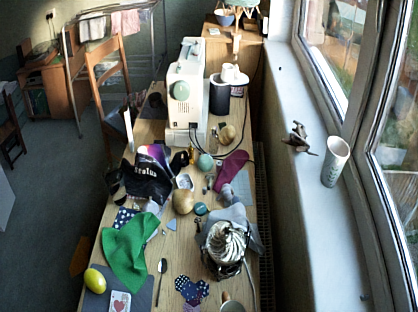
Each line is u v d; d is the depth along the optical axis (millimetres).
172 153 1107
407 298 335
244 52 1460
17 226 1593
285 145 990
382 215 497
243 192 973
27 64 2076
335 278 515
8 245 1454
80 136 2327
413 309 311
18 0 2012
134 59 2525
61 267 1450
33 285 1302
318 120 918
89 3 2164
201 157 1038
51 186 1923
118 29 1848
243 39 1404
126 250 769
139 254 782
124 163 987
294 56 1293
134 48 2457
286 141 798
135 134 1186
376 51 512
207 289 724
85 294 668
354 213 630
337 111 821
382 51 498
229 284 738
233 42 1407
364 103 599
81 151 2229
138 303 677
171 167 1042
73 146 2273
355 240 578
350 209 646
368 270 506
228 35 1437
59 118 2452
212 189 979
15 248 1455
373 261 490
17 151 2205
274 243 1078
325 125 892
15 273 1317
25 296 1227
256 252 810
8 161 1933
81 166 2101
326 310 465
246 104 1349
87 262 1508
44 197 1835
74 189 1923
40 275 1369
